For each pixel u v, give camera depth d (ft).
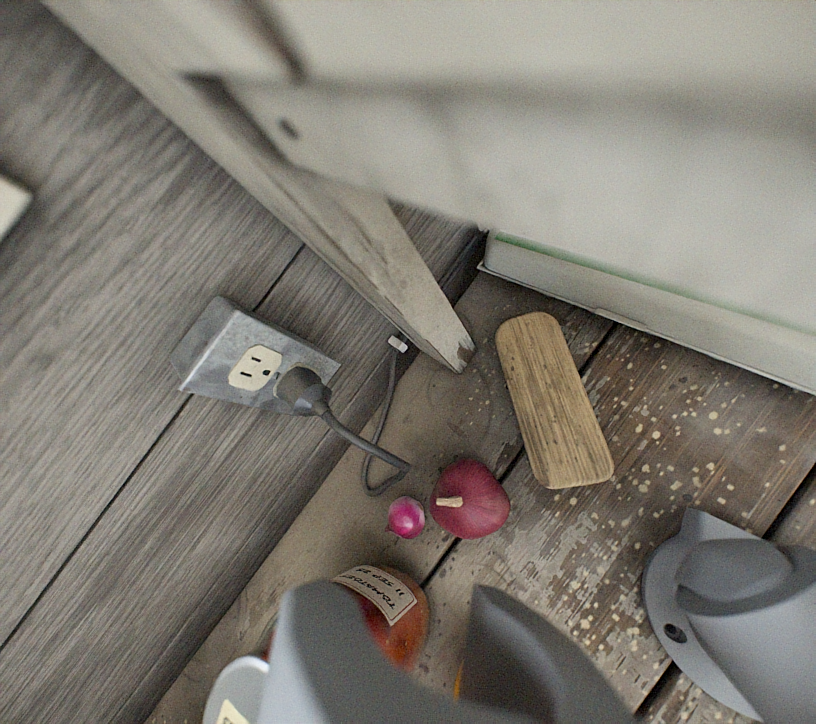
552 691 0.293
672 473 0.831
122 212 0.529
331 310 0.964
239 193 0.634
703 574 0.511
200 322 0.676
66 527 0.737
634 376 0.936
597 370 0.982
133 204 0.534
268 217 0.696
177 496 0.917
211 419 0.863
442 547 1.003
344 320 1.025
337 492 1.220
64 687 0.995
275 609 1.171
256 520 1.255
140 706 1.362
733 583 0.465
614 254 0.174
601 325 1.019
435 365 1.221
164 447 0.807
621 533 0.835
